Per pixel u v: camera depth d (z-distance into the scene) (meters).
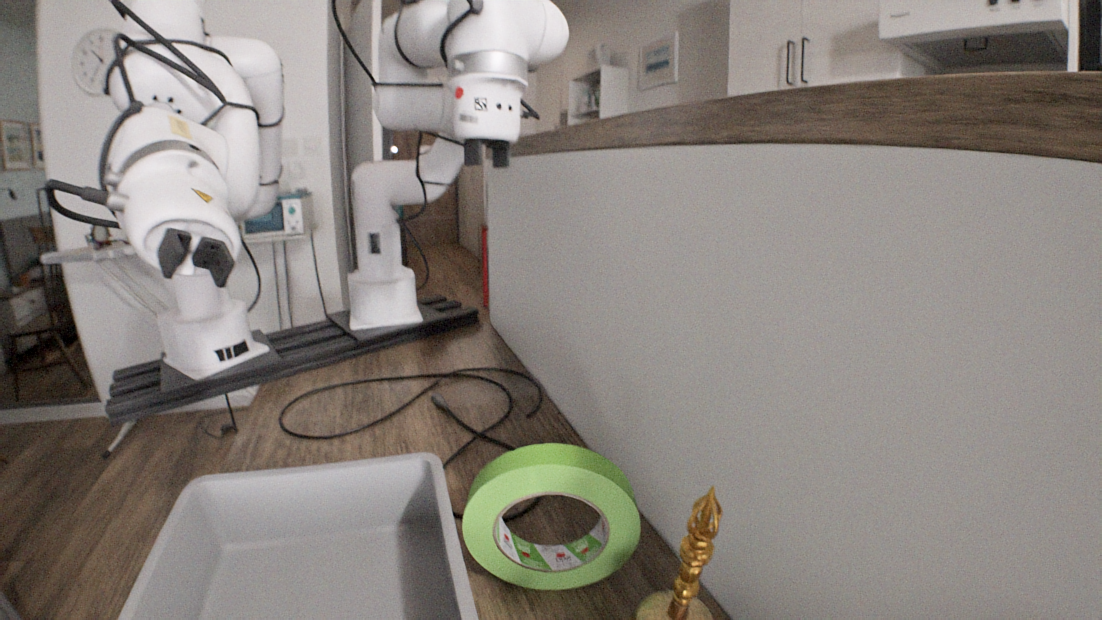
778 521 0.234
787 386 0.227
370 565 0.310
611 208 0.395
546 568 0.296
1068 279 0.098
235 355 0.571
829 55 1.265
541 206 0.563
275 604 0.261
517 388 0.618
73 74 1.231
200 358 0.533
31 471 1.224
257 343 0.638
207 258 0.232
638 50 2.858
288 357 0.619
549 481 0.268
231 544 0.304
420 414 0.543
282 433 0.479
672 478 0.340
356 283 0.731
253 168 0.314
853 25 1.151
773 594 0.235
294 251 1.879
